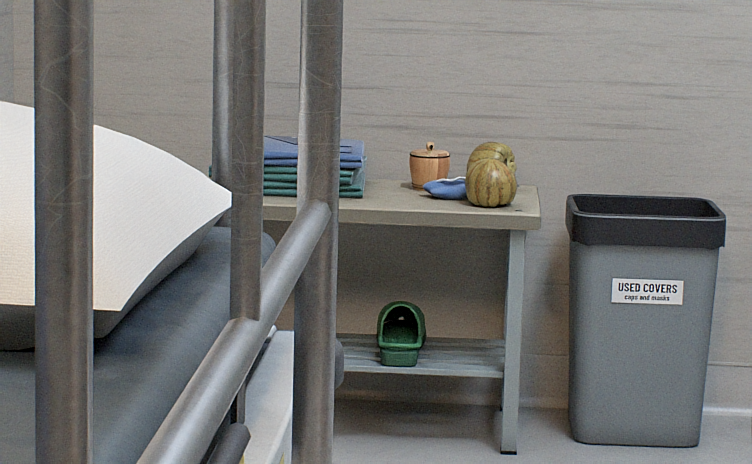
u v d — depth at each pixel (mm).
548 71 3588
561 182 3623
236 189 740
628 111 3592
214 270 1240
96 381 949
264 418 1214
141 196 1126
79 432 426
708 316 3384
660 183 3613
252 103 732
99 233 1026
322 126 1039
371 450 3356
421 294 3677
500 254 3654
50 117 412
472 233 3650
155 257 1099
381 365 3363
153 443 576
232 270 746
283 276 840
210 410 620
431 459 3313
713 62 3567
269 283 816
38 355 424
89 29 413
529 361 3685
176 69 3627
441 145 3624
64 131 412
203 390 635
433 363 3389
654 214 3564
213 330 1107
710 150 3596
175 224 1174
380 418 3566
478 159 3488
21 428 862
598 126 3600
